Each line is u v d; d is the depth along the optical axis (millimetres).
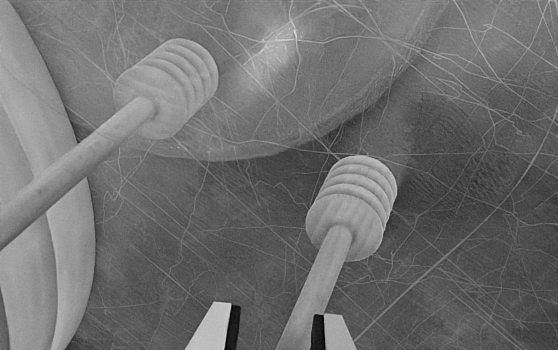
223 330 133
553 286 207
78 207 235
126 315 265
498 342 222
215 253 238
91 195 242
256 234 230
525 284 210
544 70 178
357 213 183
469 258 211
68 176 152
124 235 246
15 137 206
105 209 243
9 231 135
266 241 230
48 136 219
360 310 232
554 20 172
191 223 235
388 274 222
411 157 201
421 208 207
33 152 212
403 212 210
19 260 208
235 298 246
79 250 241
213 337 130
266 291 240
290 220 223
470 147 194
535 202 196
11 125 205
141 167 230
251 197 223
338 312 235
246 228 230
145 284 255
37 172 214
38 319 226
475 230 206
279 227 226
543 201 195
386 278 223
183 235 239
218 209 229
